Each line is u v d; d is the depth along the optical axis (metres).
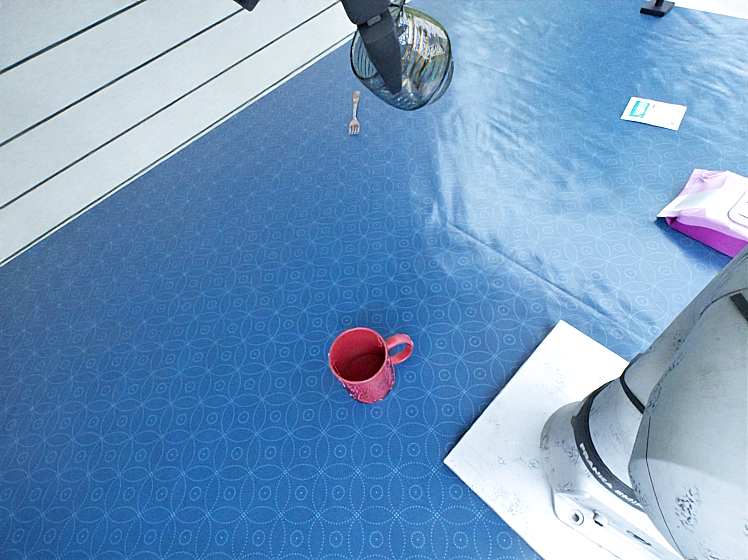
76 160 1.010
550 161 0.776
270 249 0.765
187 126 1.164
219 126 1.027
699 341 0.197
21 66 0.844
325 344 0.634
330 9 1.285
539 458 0.486
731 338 0.181
